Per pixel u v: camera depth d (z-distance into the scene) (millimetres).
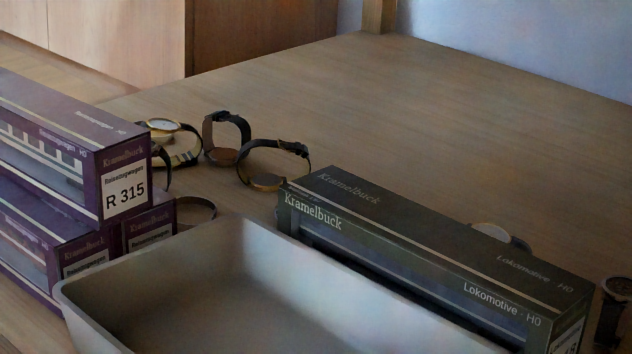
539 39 1420
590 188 1024
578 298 649
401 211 766
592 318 773
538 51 1428
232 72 1329
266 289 788
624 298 699
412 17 1586
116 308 720
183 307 757
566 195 1003
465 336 643
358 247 766
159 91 1242
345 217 751
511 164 1074
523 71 1414
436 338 663
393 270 743
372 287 700
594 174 1061
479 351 636
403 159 1071
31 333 708
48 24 1708
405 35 1557
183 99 1217
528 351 647
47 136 732
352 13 1680
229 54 1506
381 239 726
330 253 798
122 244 759
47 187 759
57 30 1689
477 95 1294
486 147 1118
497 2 1453
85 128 733
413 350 682
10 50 1958
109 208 725
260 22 1536
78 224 734
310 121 1166
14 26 1814
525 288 660
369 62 1405
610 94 1358
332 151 1082
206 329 730
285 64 1374
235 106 1202
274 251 774
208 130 1040
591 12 1337
